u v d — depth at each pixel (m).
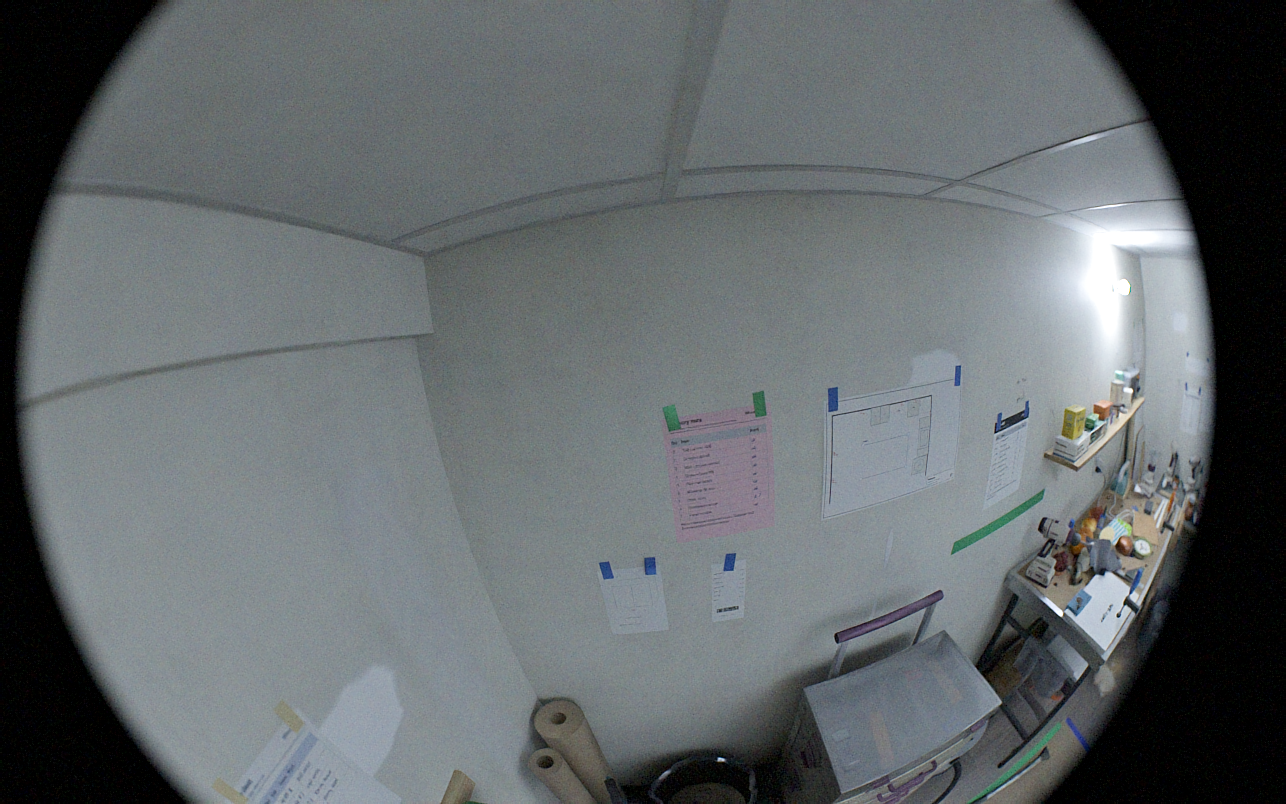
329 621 0.334
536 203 0.545
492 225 0.606
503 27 0.163
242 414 0.286
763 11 0.158
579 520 0.752
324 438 0.427
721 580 0.758
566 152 0.388
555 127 0.324
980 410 0.655
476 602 0.741
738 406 0.694
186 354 0.184
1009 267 0.584
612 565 0.766
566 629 0.809
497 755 0.554
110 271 0.076
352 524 0.445
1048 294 0.574
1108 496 0.553
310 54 0.112
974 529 0.707
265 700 0.170
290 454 0.356
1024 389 0.632
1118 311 0.499
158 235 0.130
